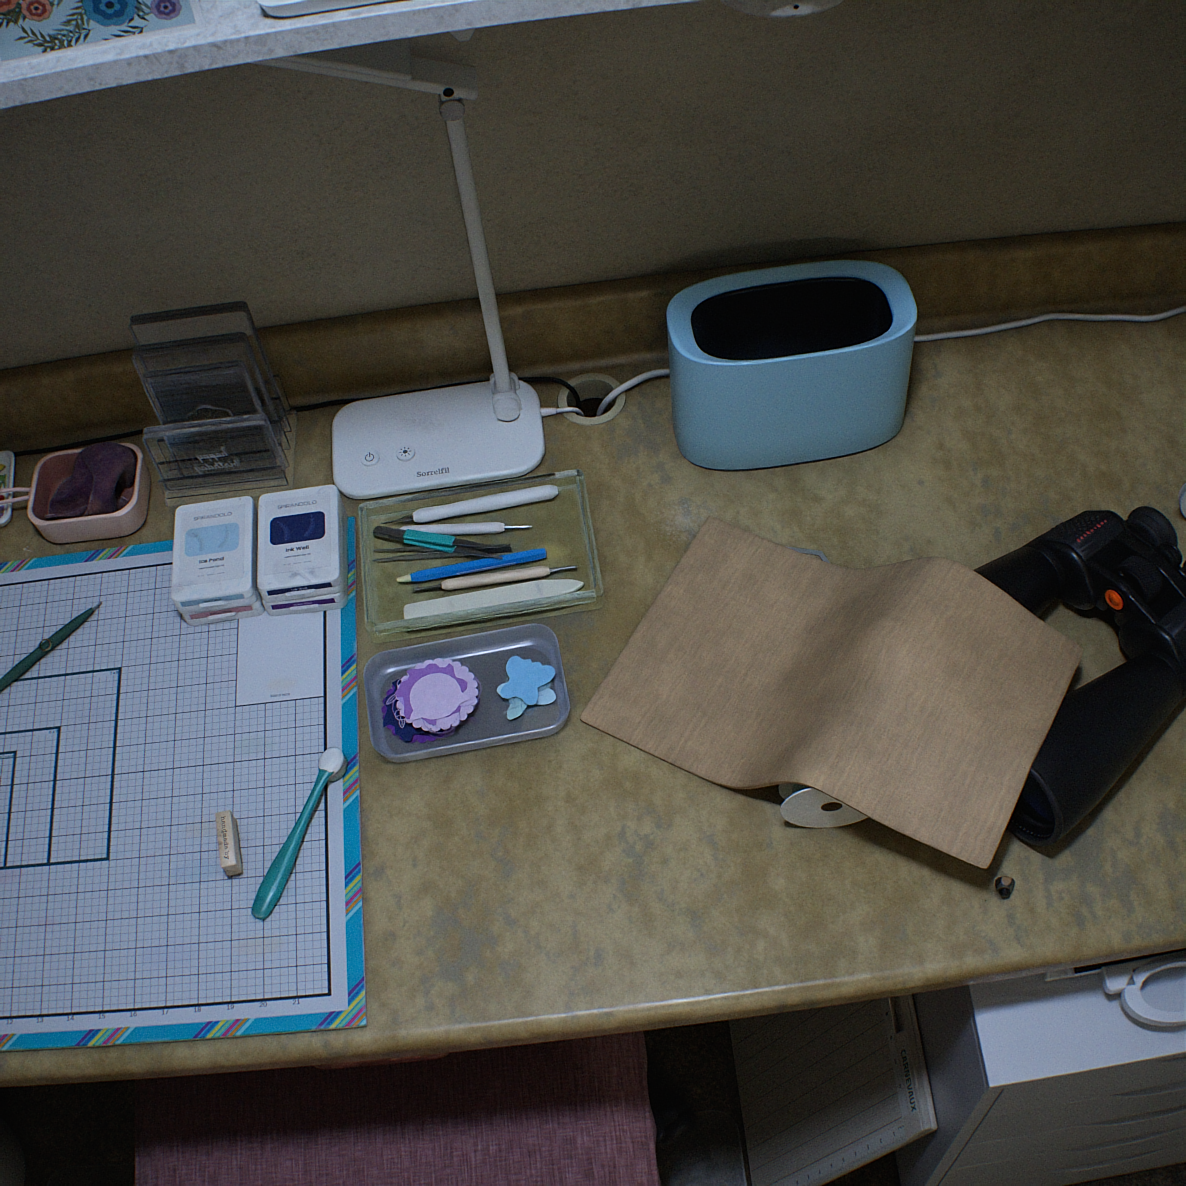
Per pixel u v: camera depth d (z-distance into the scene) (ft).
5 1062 3.594
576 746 3.963
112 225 4.056
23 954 3.727
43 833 3.910
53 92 2.600
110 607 4.281
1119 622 3.905
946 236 4.431
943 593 3.794
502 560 4.221
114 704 4.107
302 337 4.439
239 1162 4.399
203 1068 3.603
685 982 3.603
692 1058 5.844
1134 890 3.629
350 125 3.874
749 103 3.948
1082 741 3.558
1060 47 3.856
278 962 3.678
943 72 3.906
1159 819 3.723
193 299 4.335
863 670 3.712
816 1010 5.295
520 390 4.563
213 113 3.783
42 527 4.347
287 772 3.959
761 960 3.618
